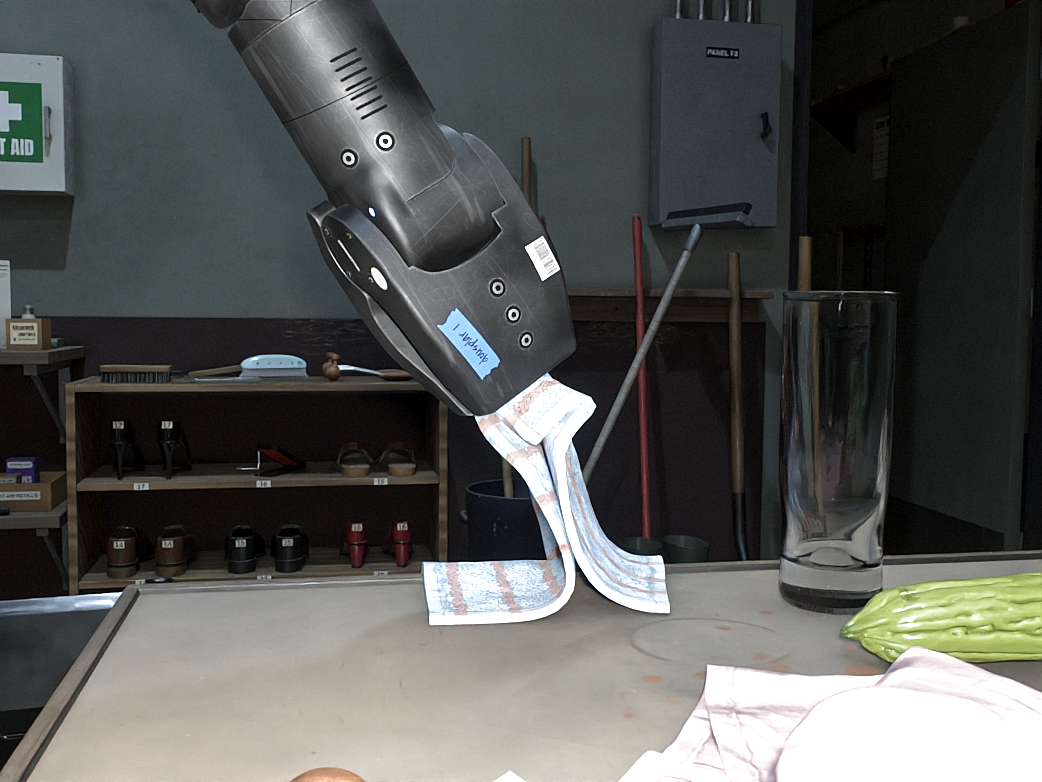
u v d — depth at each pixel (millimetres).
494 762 342
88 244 2860
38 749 341
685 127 3047
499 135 3053
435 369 508
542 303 511
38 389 2585
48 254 2843
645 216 3153
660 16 3119
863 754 258
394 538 2772
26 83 2693
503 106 3049
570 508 533
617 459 3185
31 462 2732
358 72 466
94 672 424
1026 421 4524
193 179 2901
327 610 515
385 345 533
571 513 529
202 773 332
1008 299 3639
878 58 5688
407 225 475
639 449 3196
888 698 272
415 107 481
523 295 504
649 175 3141
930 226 4126
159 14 2854
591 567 515
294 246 2964
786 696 390
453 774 333
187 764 338
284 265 2963
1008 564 626
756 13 3175
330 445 3018
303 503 3015
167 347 2914
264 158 2932
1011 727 266
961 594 428
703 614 514
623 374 3170
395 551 2772
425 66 2999
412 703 393
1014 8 3603
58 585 2903
